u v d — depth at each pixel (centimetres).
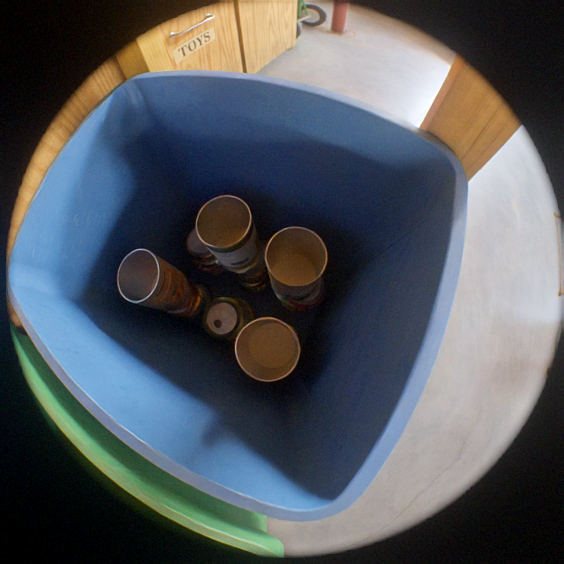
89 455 10.5
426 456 50.1
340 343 29.4
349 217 31.9
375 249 32.2
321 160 24.4
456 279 13.4
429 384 55.3
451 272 13.5
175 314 44.6
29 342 16.6
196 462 12.1
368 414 14.3
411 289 17.2
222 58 54.6
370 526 44.0
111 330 25.4
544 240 65.0
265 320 32.0
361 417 15.0
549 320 57.3
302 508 10.5
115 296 36.3
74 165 19.4
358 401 16.9
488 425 50.6
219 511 13.3
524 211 67.6
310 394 30.4
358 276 35.8
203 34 40.1
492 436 49.2
